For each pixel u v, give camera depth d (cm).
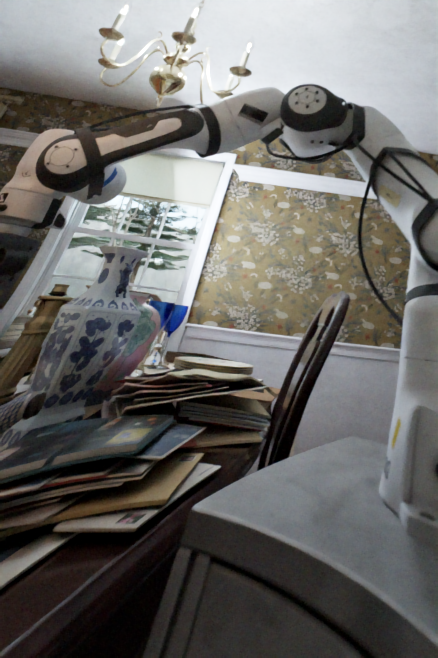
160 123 82.2
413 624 45.2
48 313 113.1
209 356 194.6
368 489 61.6
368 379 287.6
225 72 293.1
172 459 71.6
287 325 297.5
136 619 66.0
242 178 343.5
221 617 50.6
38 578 56.7
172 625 52.5
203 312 294.0
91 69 309.3
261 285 308.3
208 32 254.2
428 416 59.8
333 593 47.5
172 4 234.9
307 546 49.4
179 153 347.9
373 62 263.6
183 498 64.9
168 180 337.7
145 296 121.2
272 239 325.4
